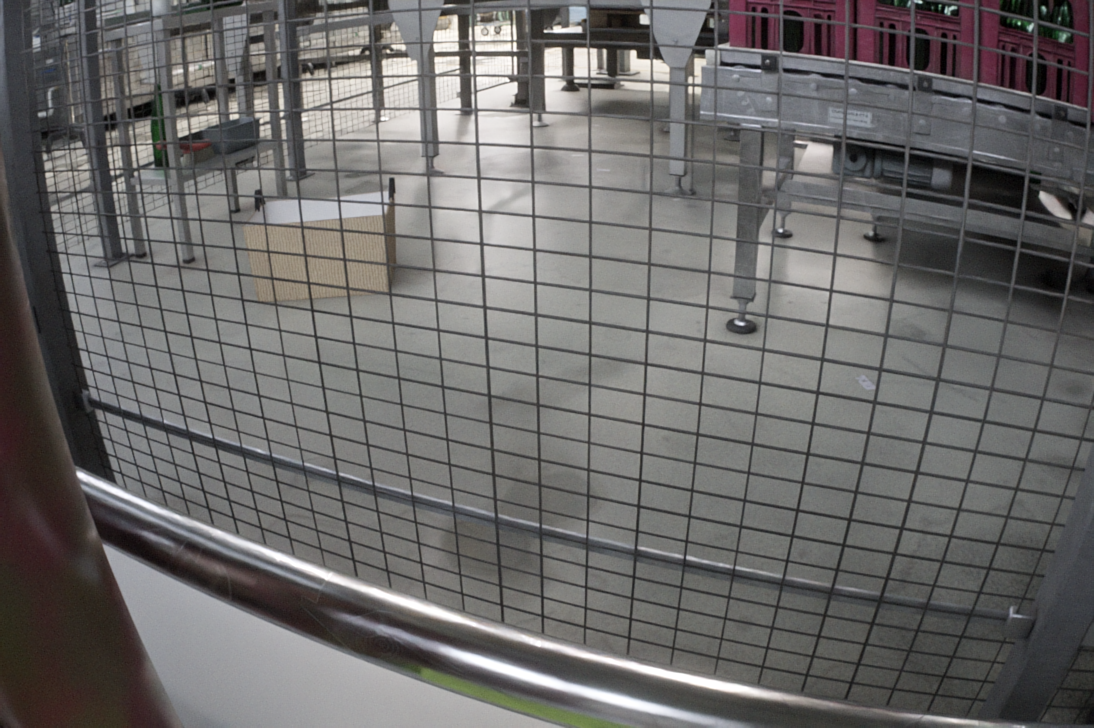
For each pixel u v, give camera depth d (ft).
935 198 6.185
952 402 5.393
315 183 11.509
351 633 0.486
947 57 5.123
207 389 5.873
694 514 4.430
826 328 2.051
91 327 7.061
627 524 4.378
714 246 8.460
